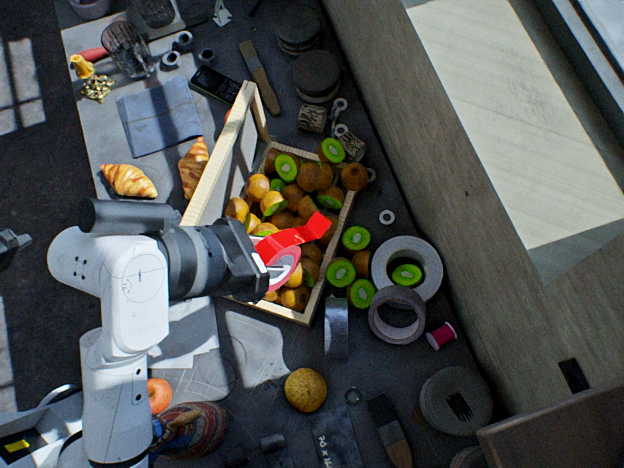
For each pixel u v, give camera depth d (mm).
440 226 925
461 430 819
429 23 731
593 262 488
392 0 783
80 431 642
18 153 2227
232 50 1228
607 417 279
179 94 1176
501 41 713
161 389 934
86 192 2146
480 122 676
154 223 570
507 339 788
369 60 1023
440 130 763
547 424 280
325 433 936
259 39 1233
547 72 693
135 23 1272
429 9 739
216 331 1012
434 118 771
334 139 1054
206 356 1000
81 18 1288
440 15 734
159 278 536
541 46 706
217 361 995
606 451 274
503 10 729
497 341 837
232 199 987
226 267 646
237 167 981
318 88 1115
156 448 793
